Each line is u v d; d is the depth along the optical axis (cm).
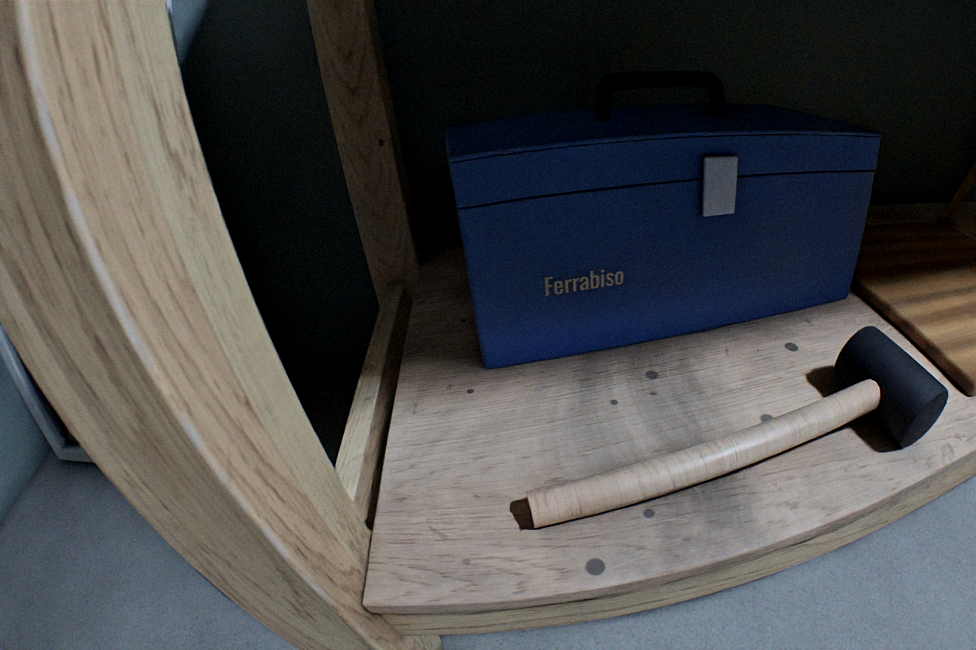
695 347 36.9
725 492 24.0
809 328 35.7
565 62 56.7
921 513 34.2
